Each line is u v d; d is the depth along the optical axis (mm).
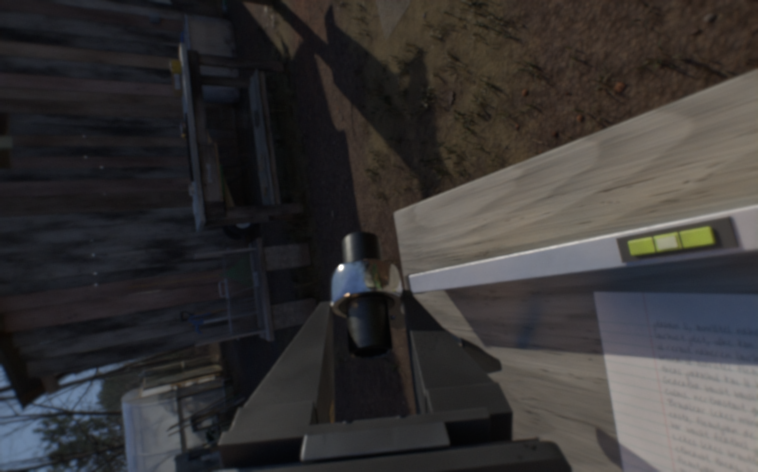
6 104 4921
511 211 403
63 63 5253
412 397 2151
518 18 1314
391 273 195
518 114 1350
